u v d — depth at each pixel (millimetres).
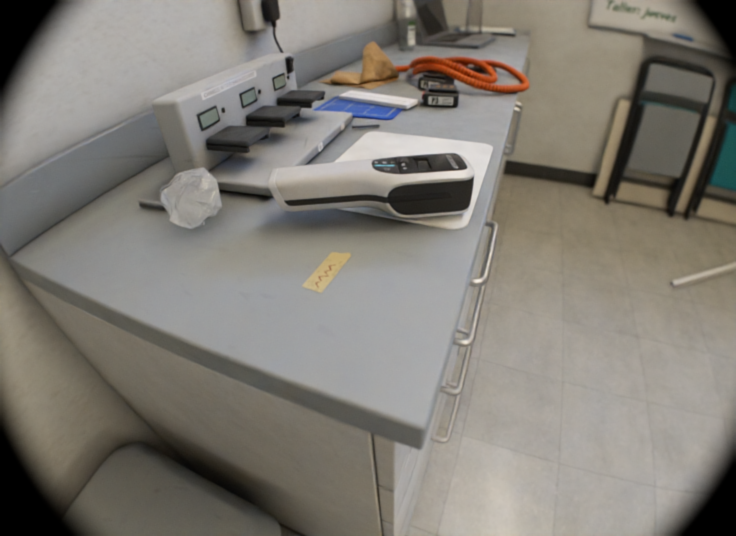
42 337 457
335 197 377
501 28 1831
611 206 2114
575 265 1707
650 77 1726
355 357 267
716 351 1266
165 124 428
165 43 546
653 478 944
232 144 451
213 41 637
